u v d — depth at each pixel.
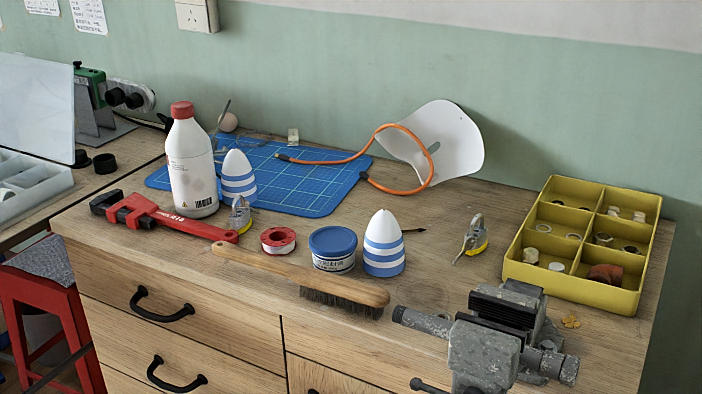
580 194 1.045
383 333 0.788
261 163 1.196
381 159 1.207
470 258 0.922
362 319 0.812
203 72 1.348
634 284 0.855
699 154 0.939
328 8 1.134
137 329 1.083
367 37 1.121
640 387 1.166
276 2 1.181
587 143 1.014
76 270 1.095
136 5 1.356
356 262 0.920
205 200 1.018
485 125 1.086
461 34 1.035
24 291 1.448
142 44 1.399
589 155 1.021
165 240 0.981
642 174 0.993
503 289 0.691
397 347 0.776
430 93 1.110
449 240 0.964
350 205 1.061
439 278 0.882
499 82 1.040
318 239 0.899
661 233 0.967
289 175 1.152
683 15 0.870
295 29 1.187
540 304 0.743
